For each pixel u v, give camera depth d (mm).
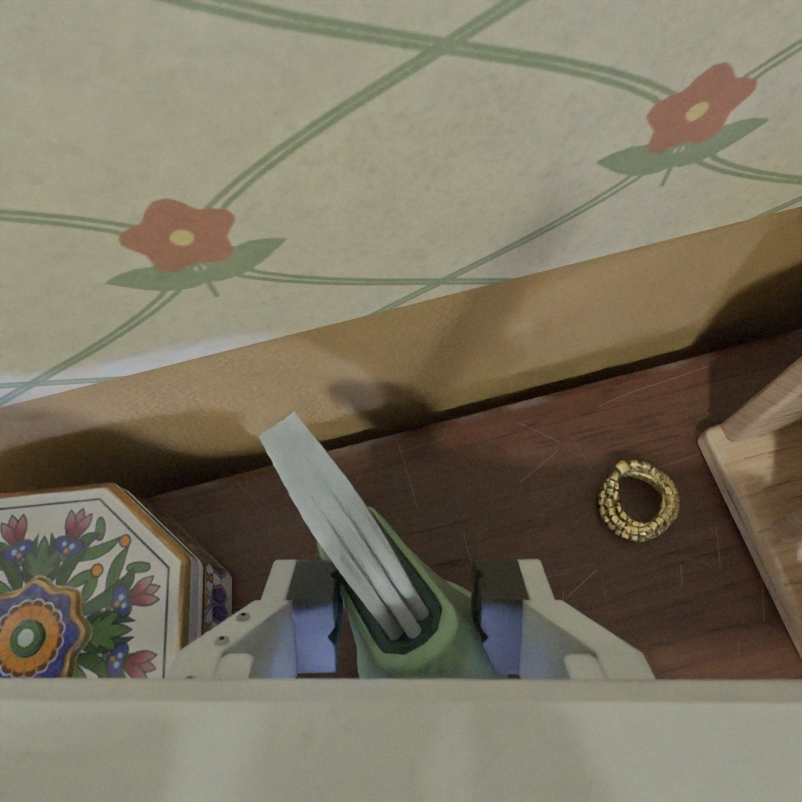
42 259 128
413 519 222
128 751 84
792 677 196
